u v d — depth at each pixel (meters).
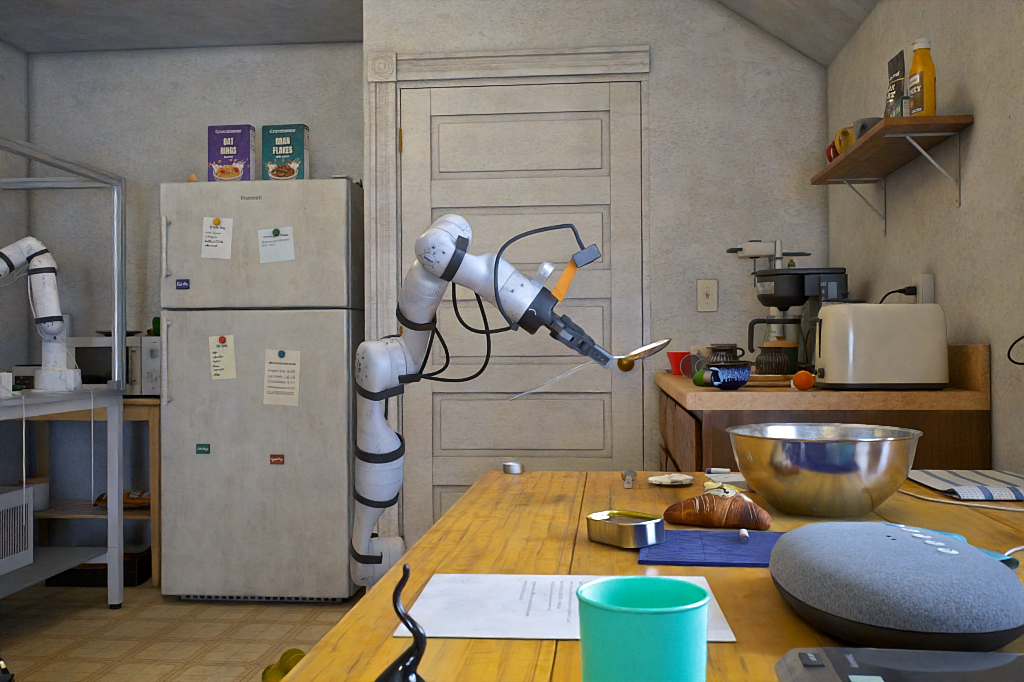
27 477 4.662
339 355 3.763
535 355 3.667
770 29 3.540
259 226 3.797
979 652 0.663
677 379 2.888
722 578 0.991
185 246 3.825
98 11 4.111
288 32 4.402
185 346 3.823
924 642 0.701
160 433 3.836
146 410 4.144
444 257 1.509
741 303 3.589
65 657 3.189
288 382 3.782
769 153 3.583
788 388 2.254
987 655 0.656
